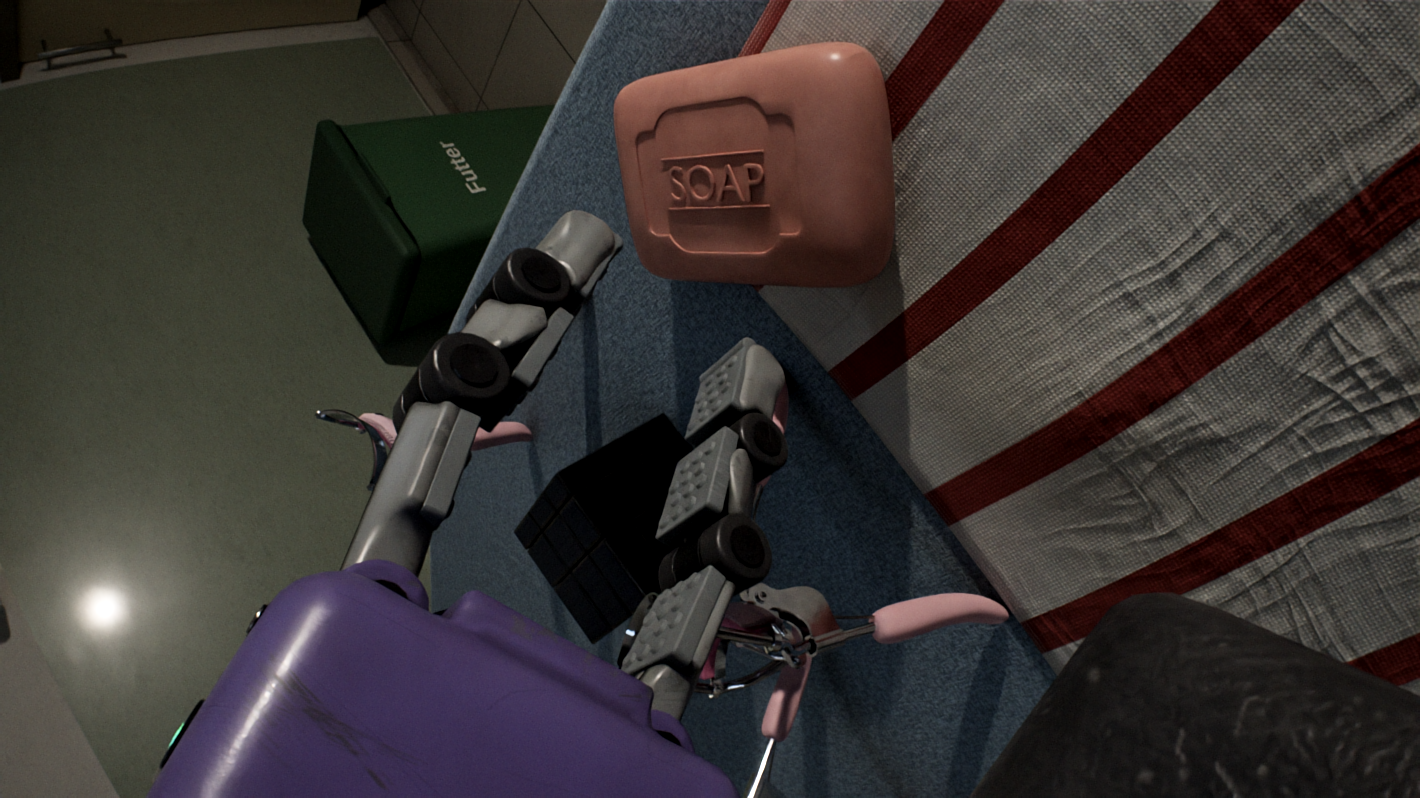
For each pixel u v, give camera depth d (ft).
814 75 0.588
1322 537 0.541
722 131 0.657
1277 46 0.454
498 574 1.549
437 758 0.231
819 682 1.004
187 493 3.641
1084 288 0.598
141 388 3.738
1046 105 0.566
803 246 0.644
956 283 0.669
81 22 4.180
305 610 0.233
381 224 3.828
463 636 0.266
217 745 0.198
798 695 0.891
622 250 0.940
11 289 3.551
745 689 1.122
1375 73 0.422
